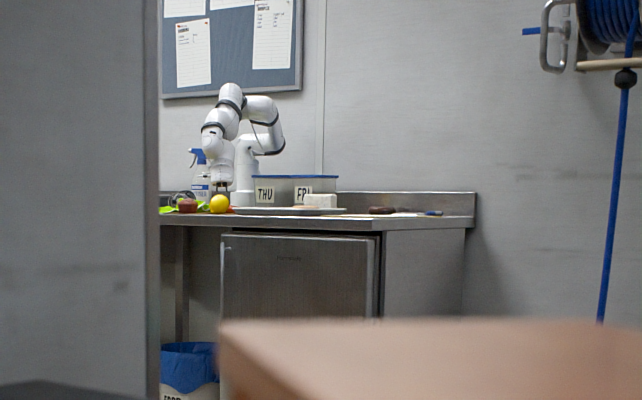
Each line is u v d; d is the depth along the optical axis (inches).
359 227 122.96
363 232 136.45
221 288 135.26
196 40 164.53
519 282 138.71
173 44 167.50
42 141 73.44
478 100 138.80
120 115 78.73
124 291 81.22
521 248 137.92
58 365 77.00
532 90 134.23
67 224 76.06
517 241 138.13
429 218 131.77
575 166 132.19
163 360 150.87
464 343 31.49
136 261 81.82
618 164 118.97
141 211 81.59
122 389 82.31
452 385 24.33
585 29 118.63
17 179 72.19
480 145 139.46
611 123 128.82
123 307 81.34
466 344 31.28
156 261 83.28
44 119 73.34
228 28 160.59
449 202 142.39
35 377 75.48
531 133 135.06
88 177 77.05
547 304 136.80
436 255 134.34
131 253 81.30
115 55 77.64
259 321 134.43
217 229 168.29
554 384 24.59
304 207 134.58
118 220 79.85
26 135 72.33
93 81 76.33
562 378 25.44
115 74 77.86
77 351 78.26
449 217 135.80
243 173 155.13
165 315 177.53
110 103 77.83
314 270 128.29
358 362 27.63
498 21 135.73
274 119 148.40
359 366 26.97
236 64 160.58
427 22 141.70
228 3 159.92
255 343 31.06
